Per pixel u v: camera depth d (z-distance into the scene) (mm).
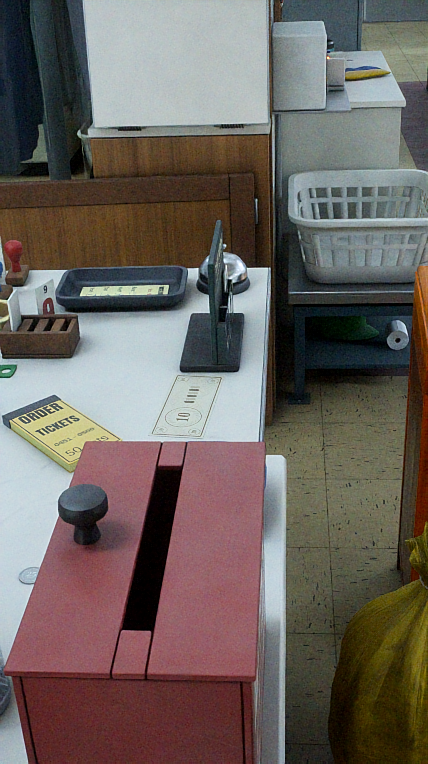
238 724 387
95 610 408
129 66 2396
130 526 459
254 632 392
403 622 1547
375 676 1526
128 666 378
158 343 1344
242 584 419
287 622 2145
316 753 1825
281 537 666
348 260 3028
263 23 2331
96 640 392
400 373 3170
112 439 1096
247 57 2367
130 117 2449
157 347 1332
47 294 1365
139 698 384
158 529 550
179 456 512
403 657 1517
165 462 508
